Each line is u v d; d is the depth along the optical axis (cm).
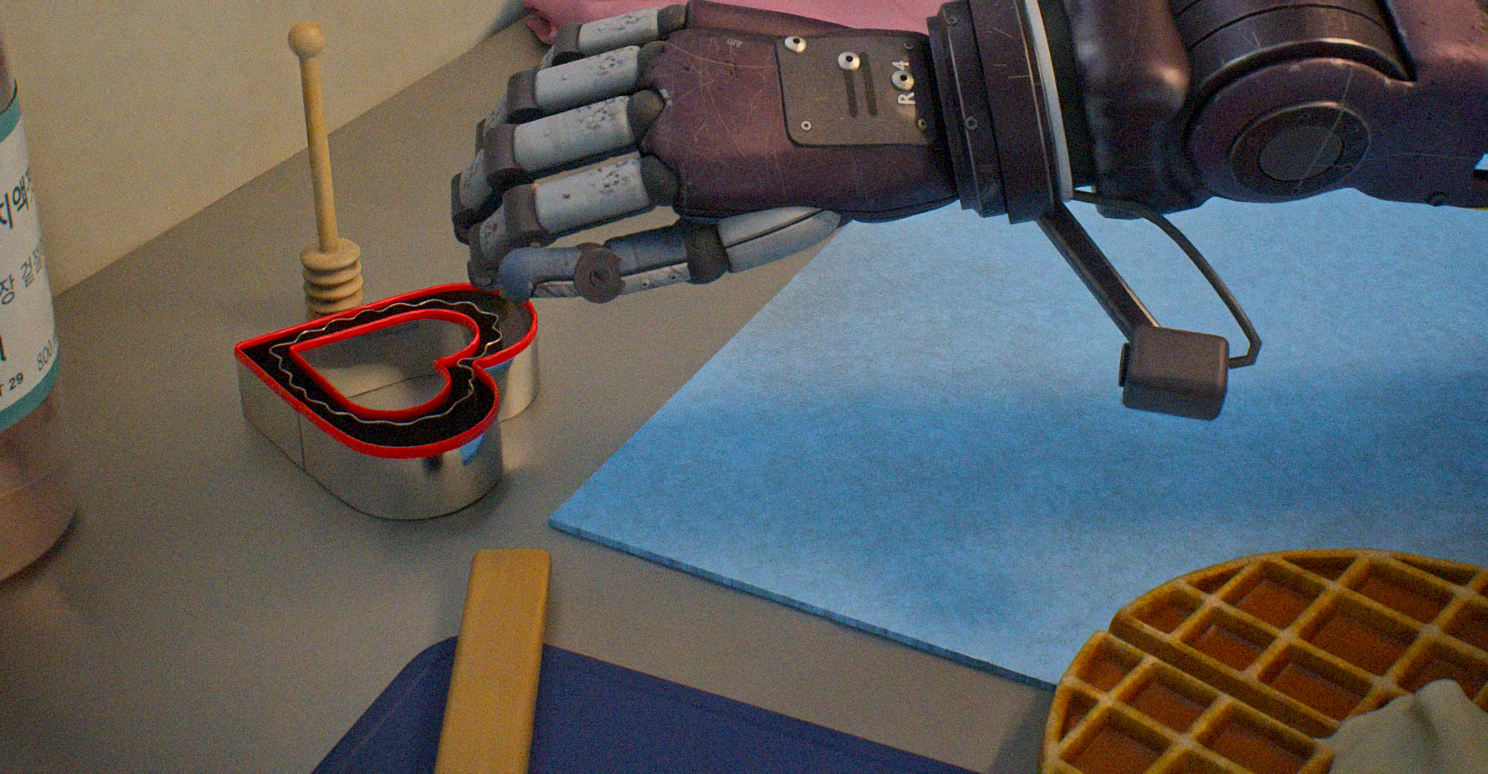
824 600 54.0
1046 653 51.9
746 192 51.2
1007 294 69.3
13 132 53.3
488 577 53.9
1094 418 62.0
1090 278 52.4
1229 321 67.3
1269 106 50.3
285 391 60.0
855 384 64.0
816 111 52.0
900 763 48.4
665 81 52.1
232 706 50.9
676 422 62.2
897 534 56.7
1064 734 47.4
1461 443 60.5
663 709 50.3
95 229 72.9
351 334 63.4
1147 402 51.3
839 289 69.7
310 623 53.9
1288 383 63.7
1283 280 69.9
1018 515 57.4
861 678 51.5
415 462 57.4
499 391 62.4
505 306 66.0
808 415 62.4
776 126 51.7
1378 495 58.1
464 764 47.3
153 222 75.6
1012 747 49.1
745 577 55.0
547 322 68.5
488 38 93.9
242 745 49.6
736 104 51.8
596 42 54.7
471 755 47.6
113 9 71.9
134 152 74.1
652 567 55.9
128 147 73.8
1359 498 58.0
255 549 56.9
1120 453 60.3
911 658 52.2
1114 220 74.2
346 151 81.4
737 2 88.3
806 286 70.0
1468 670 49.1
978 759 48.8
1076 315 67.9
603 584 55.2
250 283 71.3
